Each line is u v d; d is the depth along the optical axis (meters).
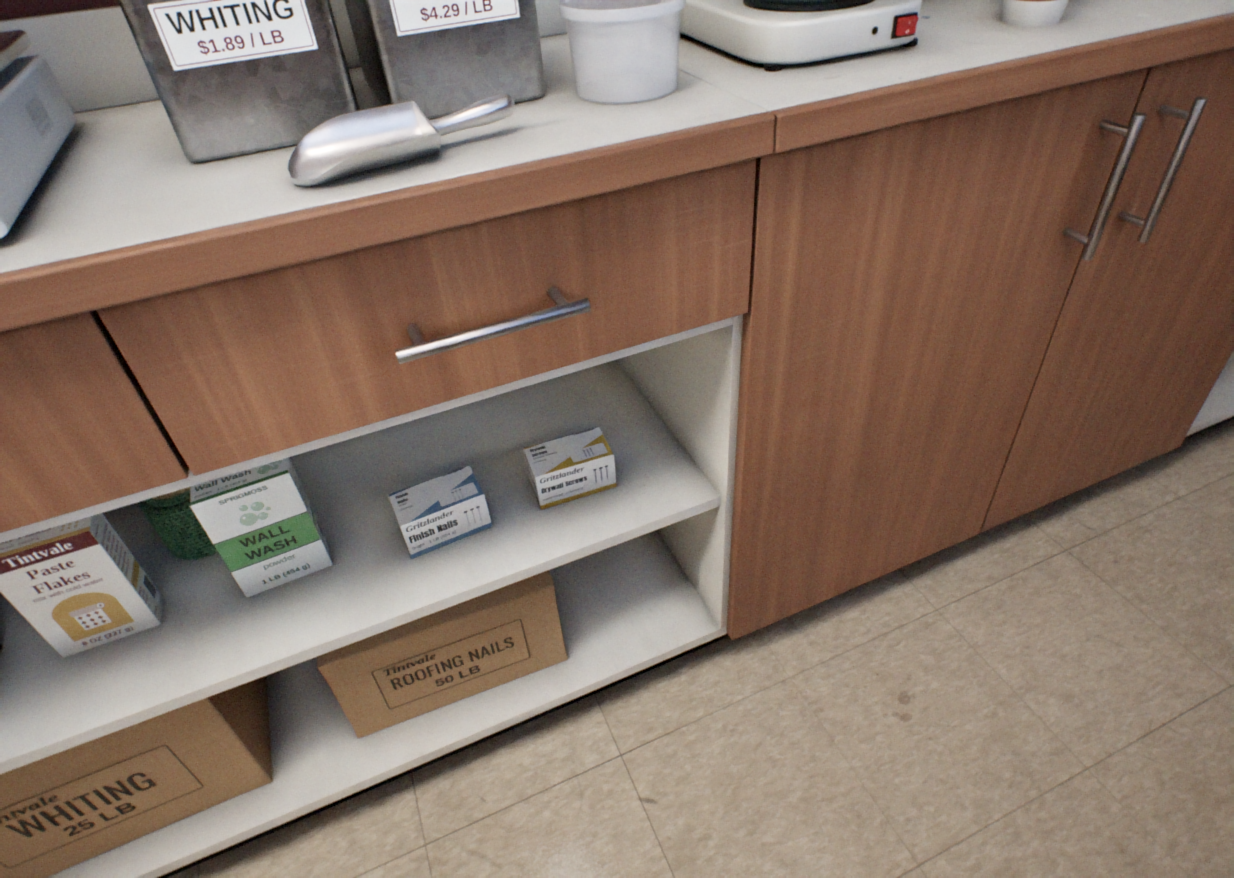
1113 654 1.180
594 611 1.170
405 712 1.032
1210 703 1.106
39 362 0.517
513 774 1.094
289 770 0.999
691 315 0.731
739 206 0.680
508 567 0.892
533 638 1.043
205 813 0.961
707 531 1.053
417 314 0.612
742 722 1.133
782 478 0.944
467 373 0.664
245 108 0.601
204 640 0.838
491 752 1.122
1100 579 1.294
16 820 0.836
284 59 0.592
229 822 0.949
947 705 1.132
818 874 0.963
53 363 0.521
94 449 0.568
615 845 1.007
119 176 0.601
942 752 1.076
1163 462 1.508
